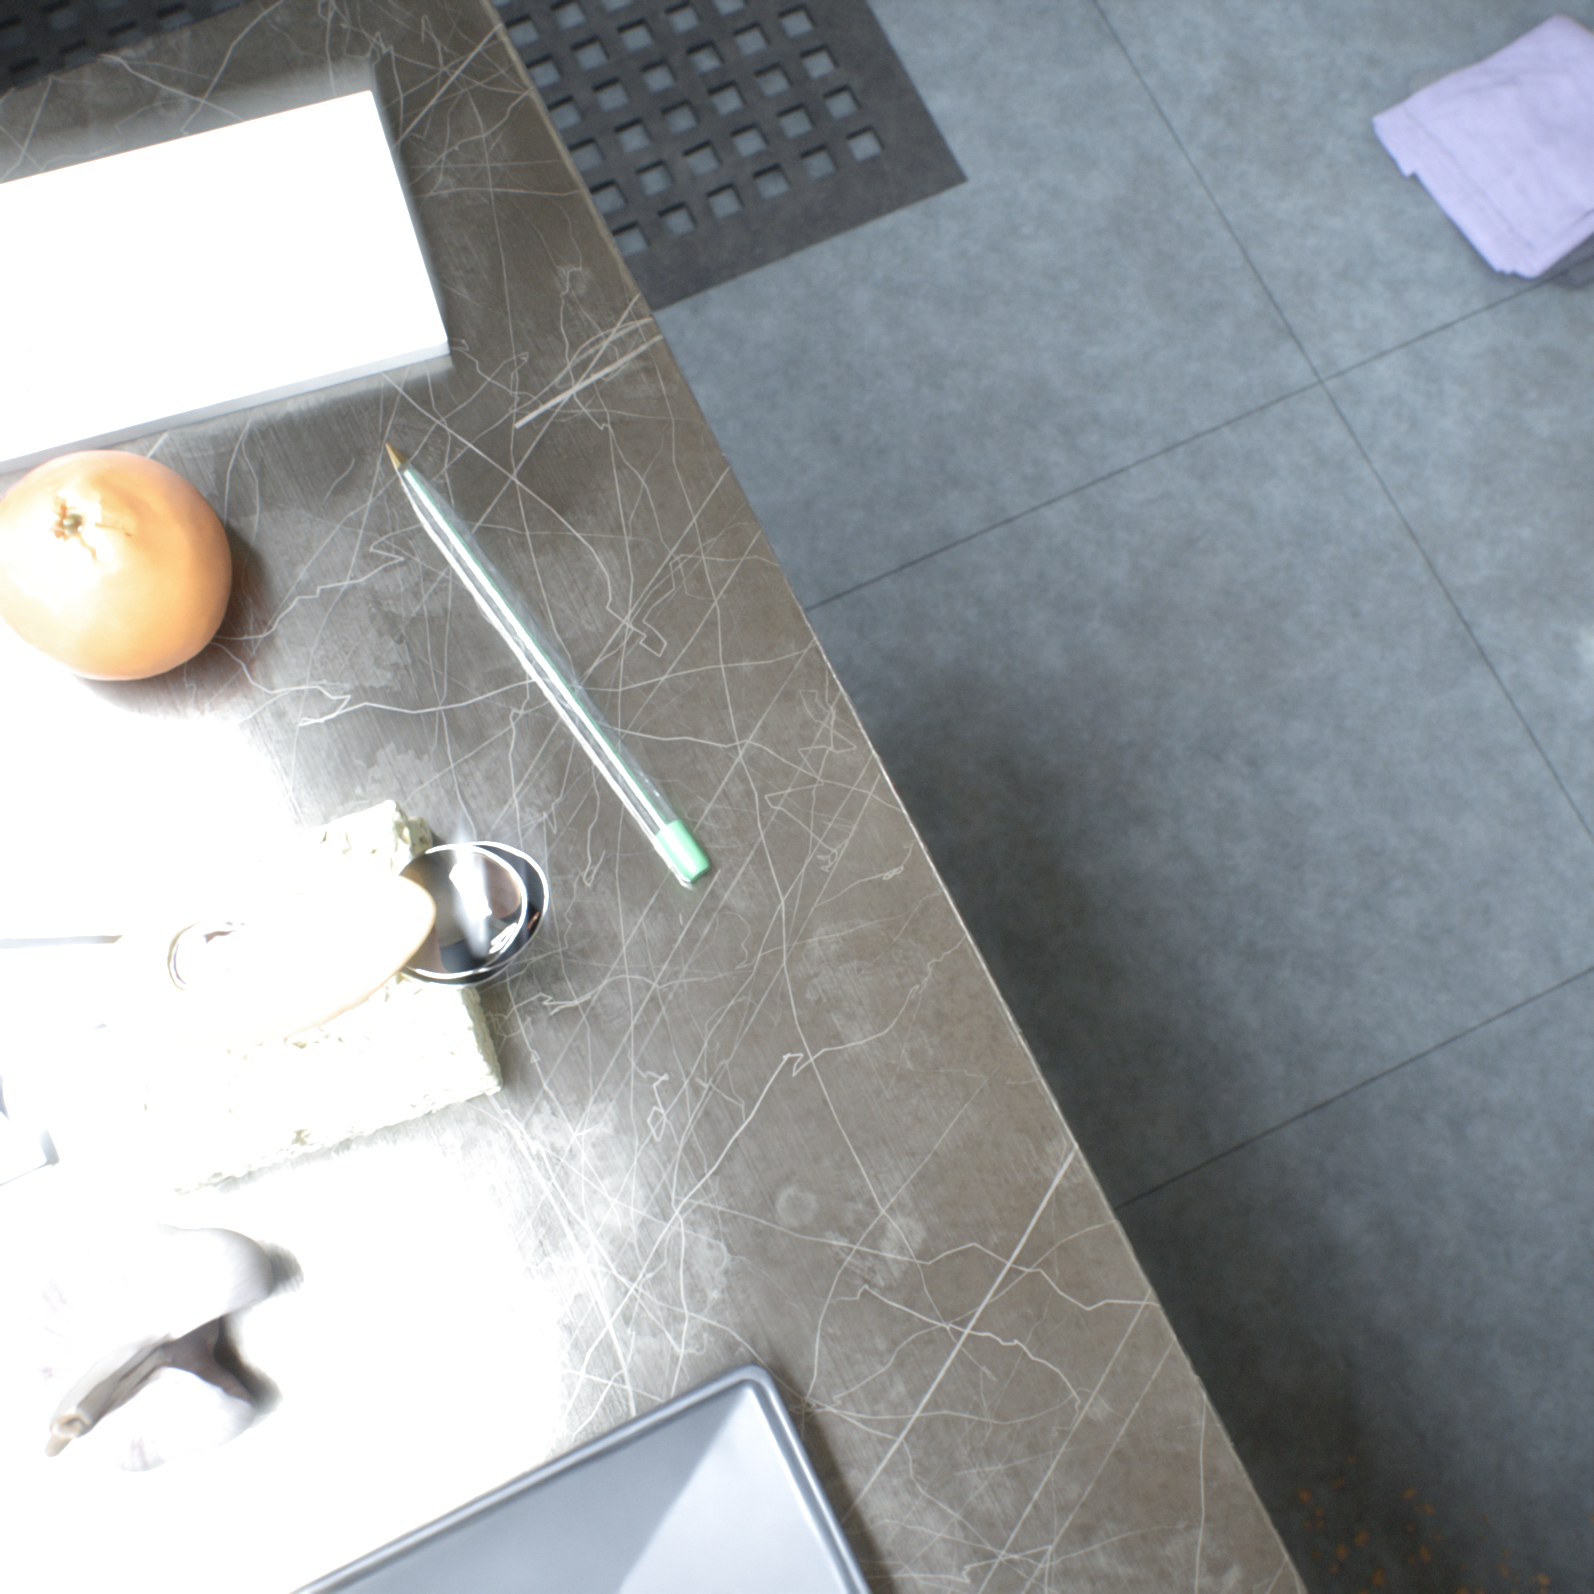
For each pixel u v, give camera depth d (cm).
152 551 46.1
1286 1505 132.0
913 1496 45.8
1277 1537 45.9
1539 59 156.9
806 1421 46.1
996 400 151.4
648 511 51.7
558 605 50.9
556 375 52.6
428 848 48.0
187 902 42.7
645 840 49.5
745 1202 47.3
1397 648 147.5
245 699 50.0
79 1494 45.2
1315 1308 135.3
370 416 52.1
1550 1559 131.7
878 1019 48.6
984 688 145.6
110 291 51.8
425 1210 47.0
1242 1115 138.4
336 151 53.1
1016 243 154.9
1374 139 158.3
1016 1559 45.5
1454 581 149.0
